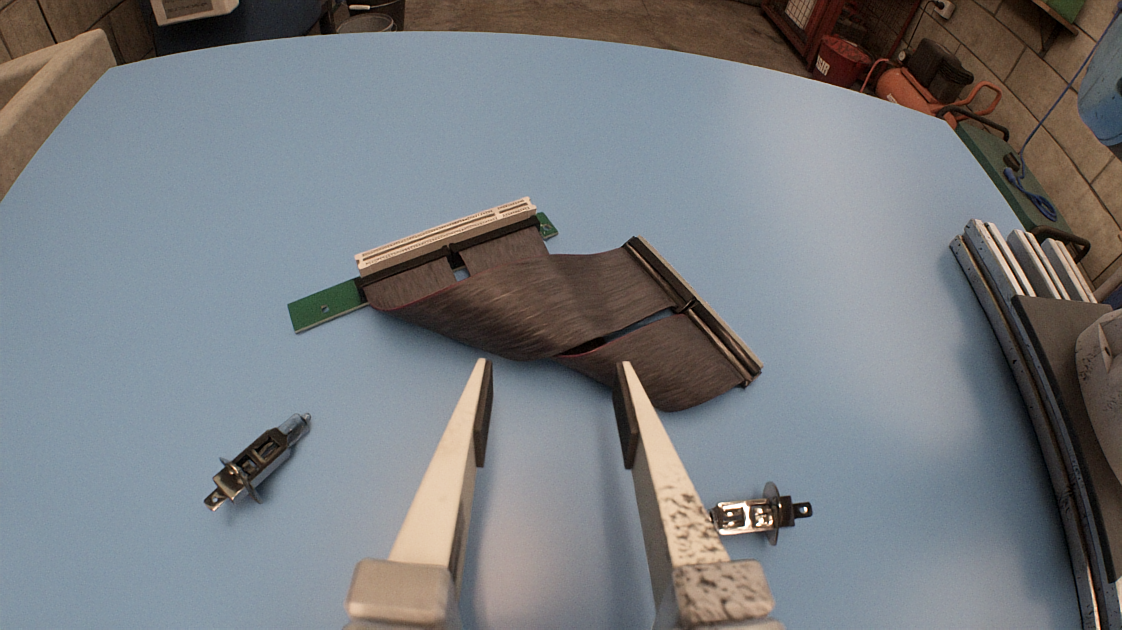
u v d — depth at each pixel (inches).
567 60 13.62
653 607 6.02
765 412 7.92
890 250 10.85
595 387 7.83
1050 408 8.01
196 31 35.98
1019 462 7.82
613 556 6.38
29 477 5.19
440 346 7.89
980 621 5.88
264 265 8.32
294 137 10.43
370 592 2.80
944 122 16.66
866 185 12.30
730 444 7.53
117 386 6.52
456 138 10.89
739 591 2.92
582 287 7.64
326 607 5.45
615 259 8.70
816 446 7.66
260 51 12.78
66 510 5.14
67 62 15.50
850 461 7.55
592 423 7.48
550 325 6.98
